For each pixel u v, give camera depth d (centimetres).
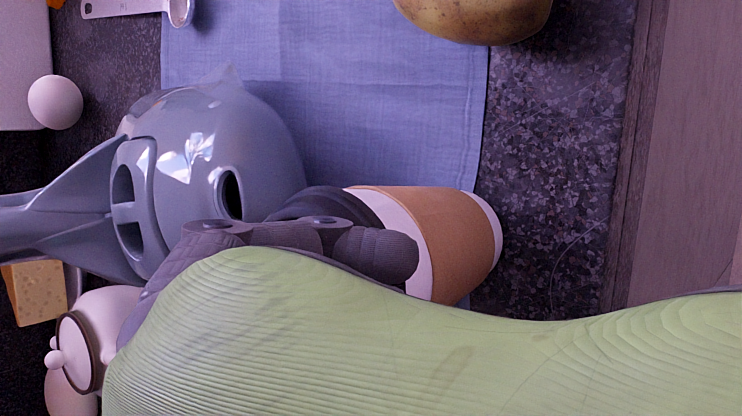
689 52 39.3
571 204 23.4
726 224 73.1
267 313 6.1
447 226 20.9
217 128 24.0
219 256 7.1
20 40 51.9
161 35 41.3
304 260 6.9
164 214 24.3
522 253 25.2
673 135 39.5
